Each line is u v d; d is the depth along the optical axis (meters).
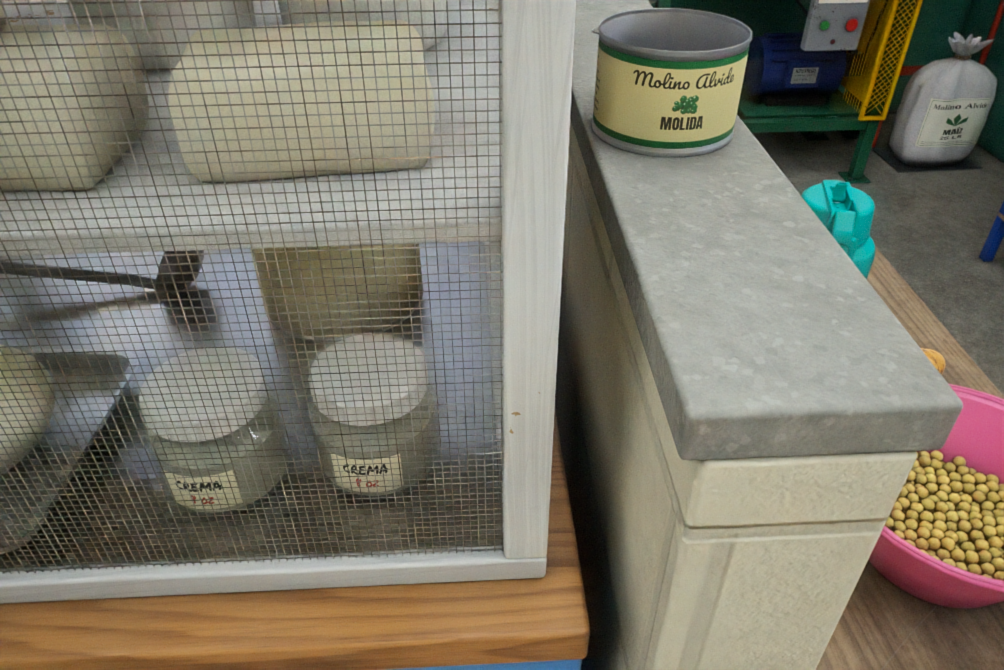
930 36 3.221
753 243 0.424
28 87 0.340
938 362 0.809
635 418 0.467
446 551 0.498
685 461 0.359
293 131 0.365
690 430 0.321
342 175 0.388
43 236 0.343
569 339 0.770
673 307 0.376
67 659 0.465
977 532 0.623
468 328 0.687
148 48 0.502
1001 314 2.195
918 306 0.959
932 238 2.537
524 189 0.331
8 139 0.352
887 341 0.354
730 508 0.353
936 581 0.576
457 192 0.373
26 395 0.537
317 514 0.520
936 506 0.645
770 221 0.444
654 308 0.376
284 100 0.356
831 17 2.465
